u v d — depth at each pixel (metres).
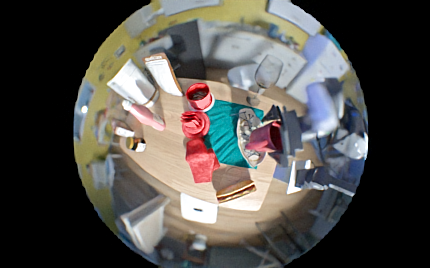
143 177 1.057
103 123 0.598
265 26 0.583
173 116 0.359
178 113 0.362
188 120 0.257
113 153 1.120
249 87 0.971
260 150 0.243
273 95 1.403
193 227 0.858
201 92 0.340
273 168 0.305
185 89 0.393
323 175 0.137
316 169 0.200
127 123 0.358
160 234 0.515
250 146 0.201
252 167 0.307
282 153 0.142
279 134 0.227
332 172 0.745
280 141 0.220
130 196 0.899
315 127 0.065
